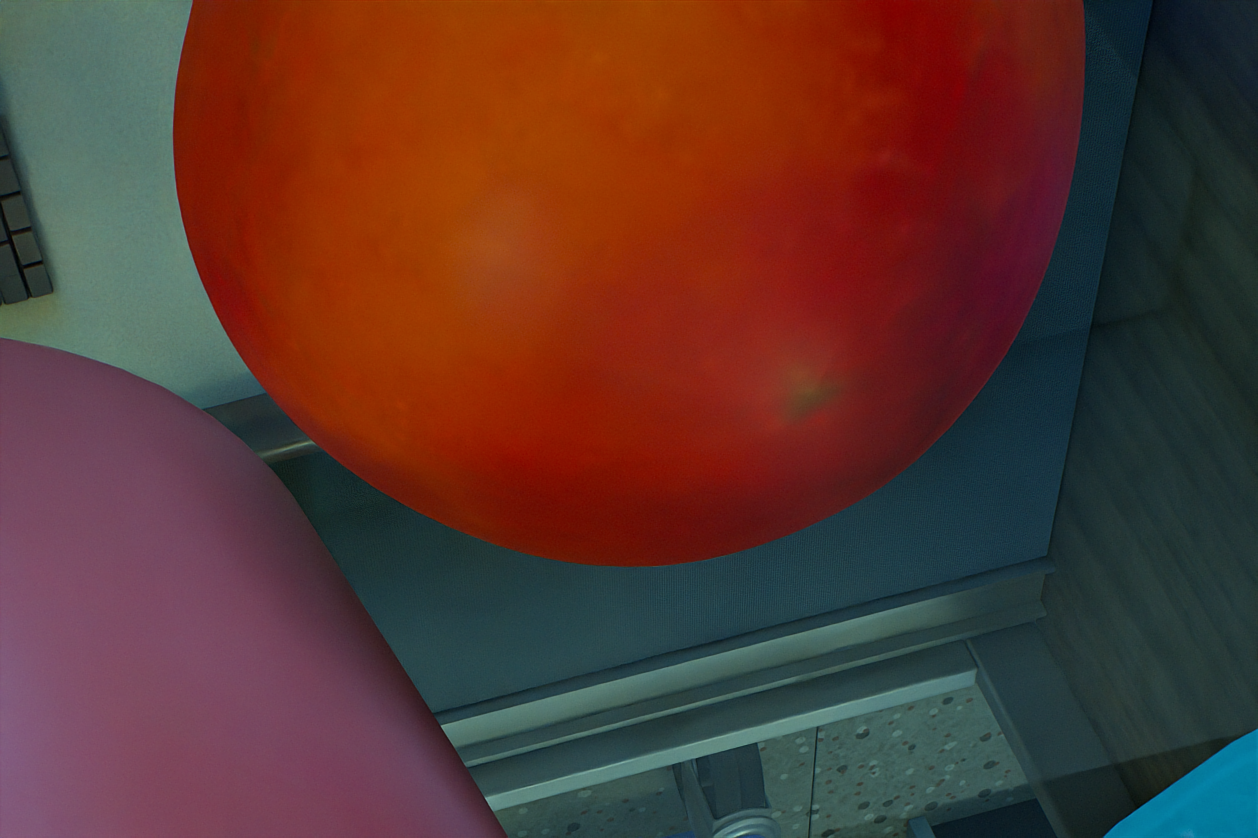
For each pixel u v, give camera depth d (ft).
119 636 0.486
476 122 0.398
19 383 0.556
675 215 0.401
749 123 0.396
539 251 0.405
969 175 0.417
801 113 0.397
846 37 0.397
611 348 0.416
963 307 0.433
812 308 0.413
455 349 0.422
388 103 0.404
